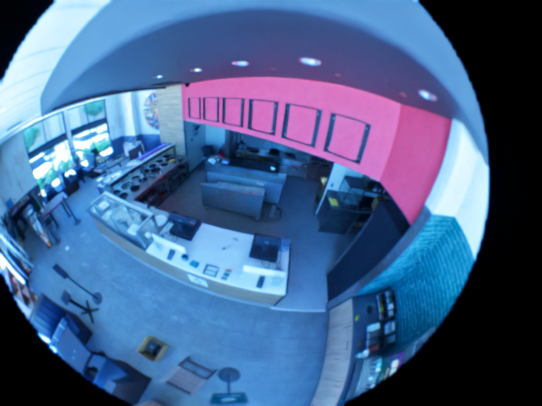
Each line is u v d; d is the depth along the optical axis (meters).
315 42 0.528
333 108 1.810
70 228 2.702
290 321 1.706
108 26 0.295
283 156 5.700
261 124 2.803
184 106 4.377
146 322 1.486
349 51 0.483
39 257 1.300
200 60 1.185
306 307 1.898
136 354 0.848
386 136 1.379
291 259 2.870
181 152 5.263
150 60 0.919
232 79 2.830
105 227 2.393
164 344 1.161
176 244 2.013
